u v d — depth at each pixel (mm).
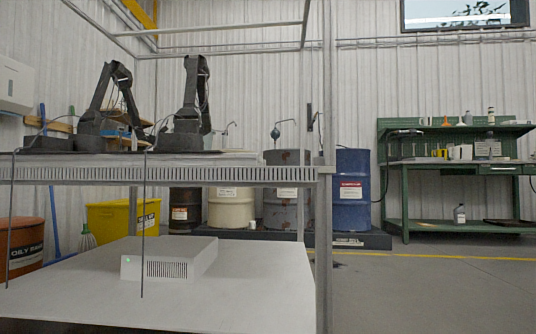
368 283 1528
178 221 2552
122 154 731
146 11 3442
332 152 647
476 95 2966
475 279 1596
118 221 2075
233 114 3245
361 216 2358
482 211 2905
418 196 2981
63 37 1923
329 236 647
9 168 726
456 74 3006
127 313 803
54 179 705
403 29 3069
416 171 2997
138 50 2966
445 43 3029
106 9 2423
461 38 3001
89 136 877
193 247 1174
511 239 2627
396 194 3007
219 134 3257
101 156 738
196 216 2647
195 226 2631
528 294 1394
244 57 3256
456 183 2942
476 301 1313
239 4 3309
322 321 639
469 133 2910
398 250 2216
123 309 826
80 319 768
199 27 1578
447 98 2996
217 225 2486
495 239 2624
